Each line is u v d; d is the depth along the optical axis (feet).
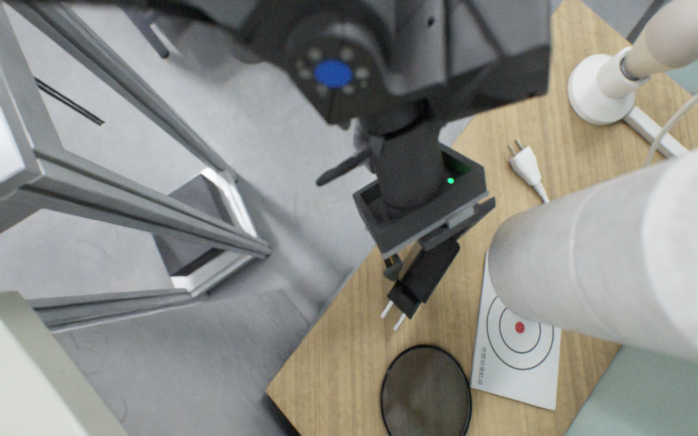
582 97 1.297
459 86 0.530
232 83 3.971
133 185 1.269
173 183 3.802
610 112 1.280
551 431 1.168
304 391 1.190
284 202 3.765
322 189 3.784
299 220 3.736
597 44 1.373
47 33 1.431
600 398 1.150
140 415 0.804
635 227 0.440
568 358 1.202
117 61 1.753
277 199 3.771
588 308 0.544
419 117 0.691
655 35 1.027
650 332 0.456
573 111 1.333
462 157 0.819
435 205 0.749
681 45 0.986
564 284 0.577
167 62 4.013
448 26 0.515
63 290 3.640
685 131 1.319
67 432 0.624
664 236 0.413
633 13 4.070
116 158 3.847
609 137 1.317
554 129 1.323
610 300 0.490
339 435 1.169
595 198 0.542
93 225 3.739
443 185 0.765
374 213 0.894
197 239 1.894
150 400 0.864
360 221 3.731
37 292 3.639
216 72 3.992
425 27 0.487
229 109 3.925
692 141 1.313
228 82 3.973
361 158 0.686
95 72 1.690
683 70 2.245
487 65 0.478
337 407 1.182
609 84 1.226
